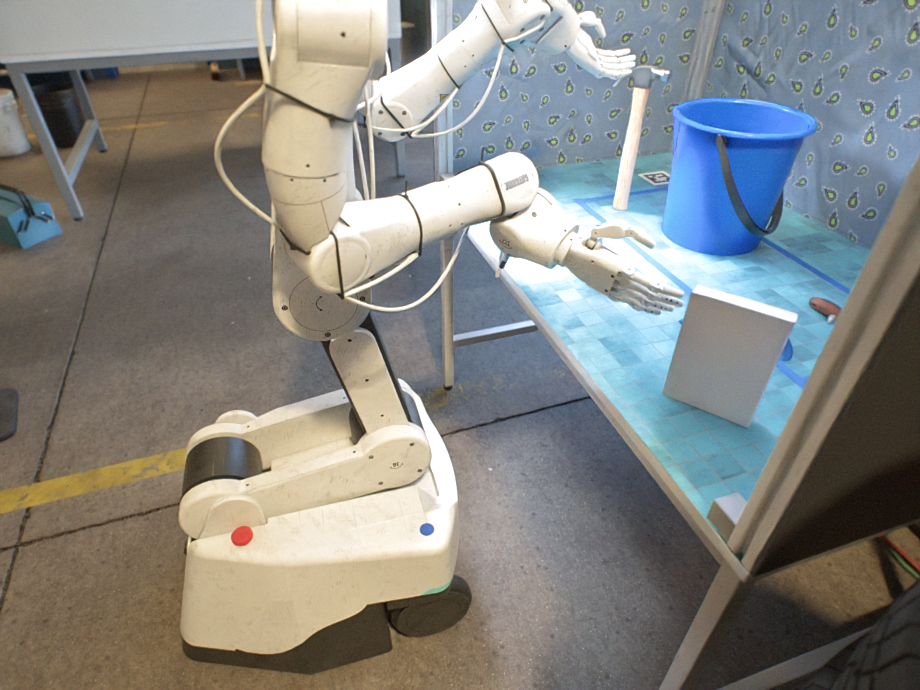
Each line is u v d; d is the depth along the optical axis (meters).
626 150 1.356
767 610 1.393
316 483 1.154
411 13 6.030
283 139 0.598
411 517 1.158
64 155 3.960
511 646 1.326
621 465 1.756
